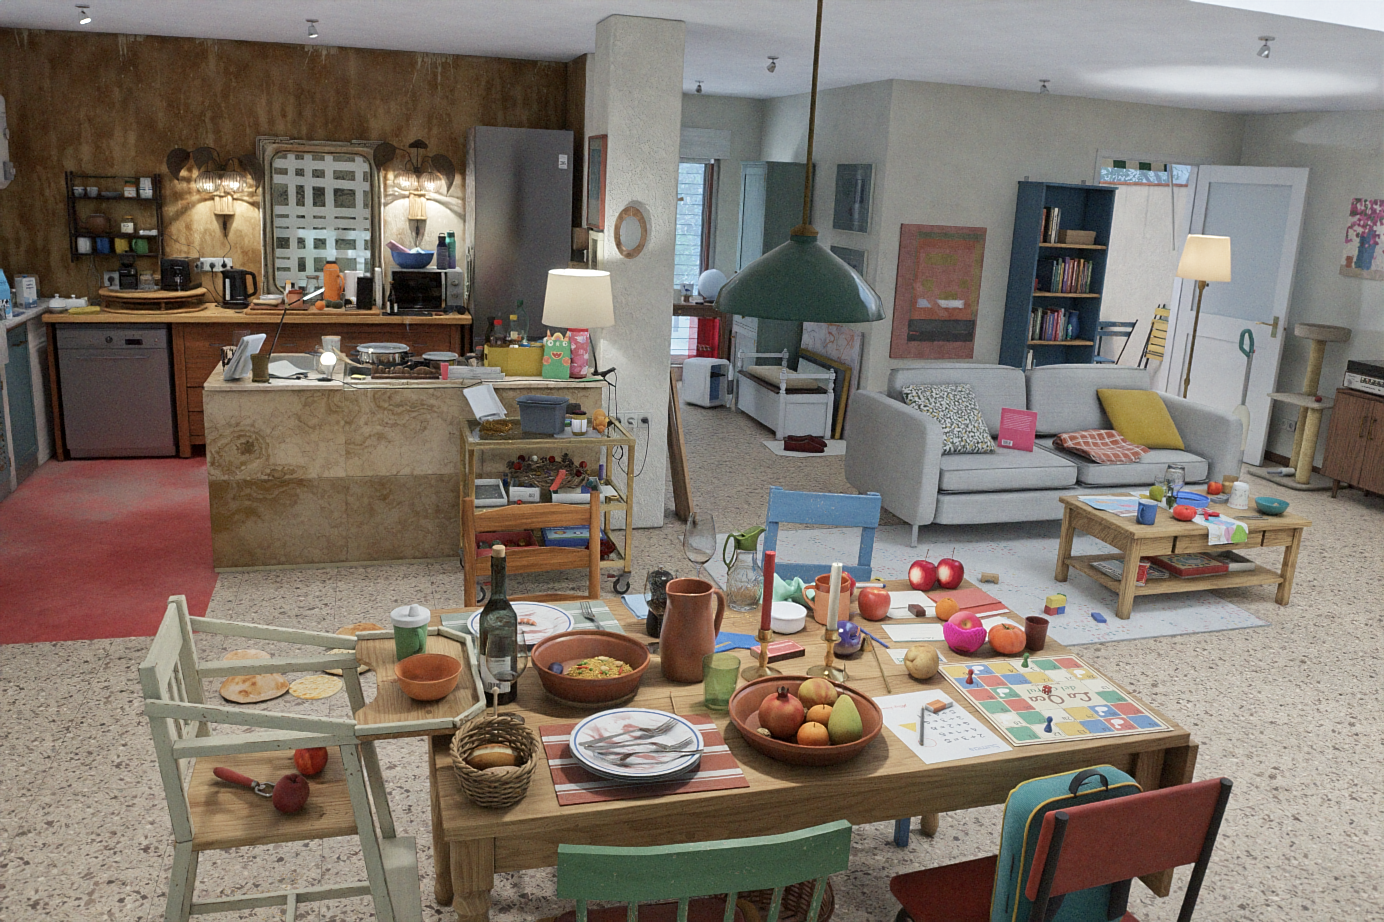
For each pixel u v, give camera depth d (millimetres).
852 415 5959
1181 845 1766
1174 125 7738
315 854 2781
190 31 6117
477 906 1785
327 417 4638
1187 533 4593
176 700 1949
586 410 4967
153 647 1850
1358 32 4119
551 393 4900
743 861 1445
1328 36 4268
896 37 5165
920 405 5634
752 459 7083
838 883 2781
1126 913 1997
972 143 7313
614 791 1804
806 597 2565
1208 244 6148
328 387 4590
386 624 4233
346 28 5780
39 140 6296
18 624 4027
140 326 6151
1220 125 7853
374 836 1930
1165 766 2174
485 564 2827
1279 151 7618
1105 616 4667
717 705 2129
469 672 2117
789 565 3145
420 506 4854
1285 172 7237
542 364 5001
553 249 6678
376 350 4865
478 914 1785
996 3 4094
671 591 2240
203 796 1994
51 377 6091
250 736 1856
